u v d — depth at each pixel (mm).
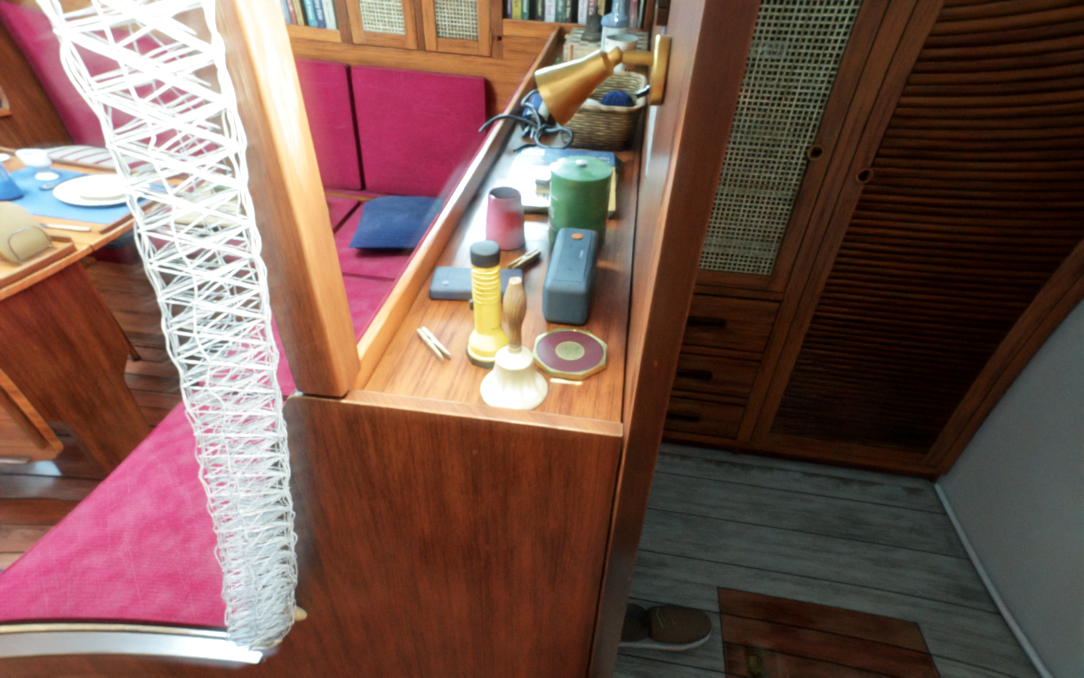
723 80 371
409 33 2233
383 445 687
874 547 1814
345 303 625
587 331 828
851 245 1542
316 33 2281
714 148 395
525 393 712
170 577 1187
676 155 406
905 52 1279
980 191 1426
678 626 1535
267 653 1058
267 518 809
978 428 1831
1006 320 1619
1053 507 1567
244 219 528
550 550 767
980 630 1649
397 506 755
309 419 677
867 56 1295
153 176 462
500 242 1002
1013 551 1674
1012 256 1510
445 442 670
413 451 687
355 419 667
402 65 2303
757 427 1952
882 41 1271
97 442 1686
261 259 552
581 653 913
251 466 677
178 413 1526
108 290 2284
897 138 1379
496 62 2247
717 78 370
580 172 951
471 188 1137
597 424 638
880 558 1787
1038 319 1597
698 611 1586
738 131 1518
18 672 1155
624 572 702
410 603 895
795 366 1789
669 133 505
